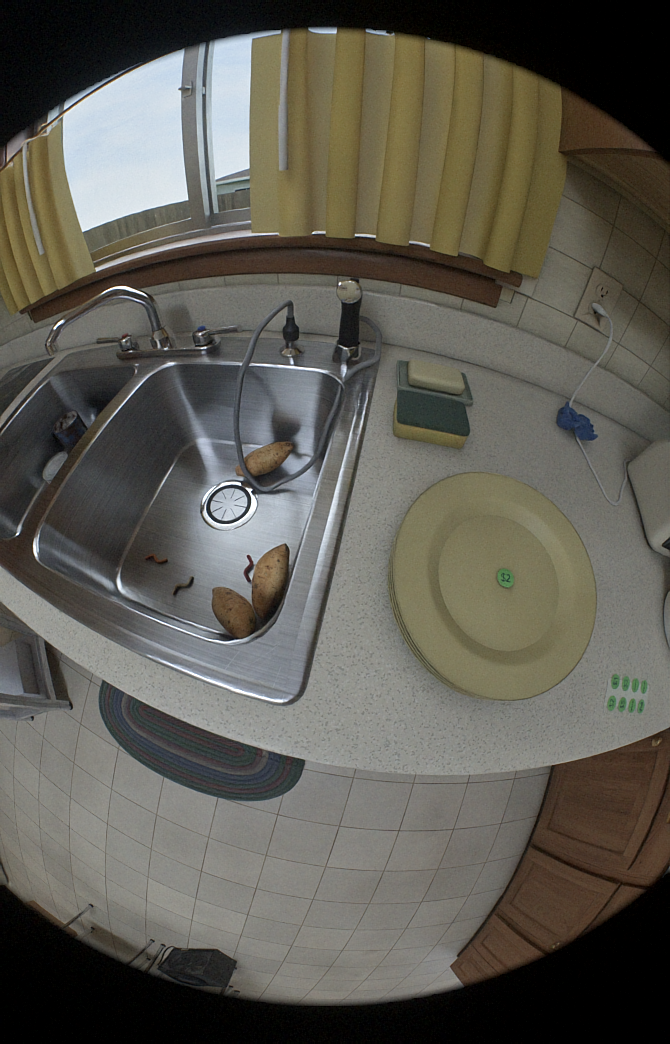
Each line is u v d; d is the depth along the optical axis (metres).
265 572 0.428
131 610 0.255
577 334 0.357
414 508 0.274
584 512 0.326
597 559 0.290
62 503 0.334
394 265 0.372
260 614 0.415
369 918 0.403
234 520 0.526
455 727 0.209
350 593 0.274
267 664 0.237
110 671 0.222
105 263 0.438
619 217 0.125
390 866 0.591
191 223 0.399
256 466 0.537
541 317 0.365
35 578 0.258
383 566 0.288
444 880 0.511
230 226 0.406
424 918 0.367
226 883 0.507
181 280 0.437
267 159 0.214
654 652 0.216
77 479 0.357
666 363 0.284
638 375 0.348
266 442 0.603
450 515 0.278
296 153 0.183
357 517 0.314
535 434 0.397
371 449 0.362
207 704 0.218
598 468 0.371
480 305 0.393
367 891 0.513
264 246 0.359
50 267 0.312
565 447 0.388
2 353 0.570
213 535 0.510
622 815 0.231
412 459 0.356
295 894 0.502
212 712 0.214
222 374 0.481
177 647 0.239
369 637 0.253
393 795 0.780
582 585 0.235
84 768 0.706
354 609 0.266
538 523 0.277
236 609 0.390
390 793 0.785
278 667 0.236
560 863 0.278
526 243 0.250
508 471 0.354
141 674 0.225
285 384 0.479
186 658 0.234
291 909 0.443
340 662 0.242
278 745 0.203
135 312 0.494
